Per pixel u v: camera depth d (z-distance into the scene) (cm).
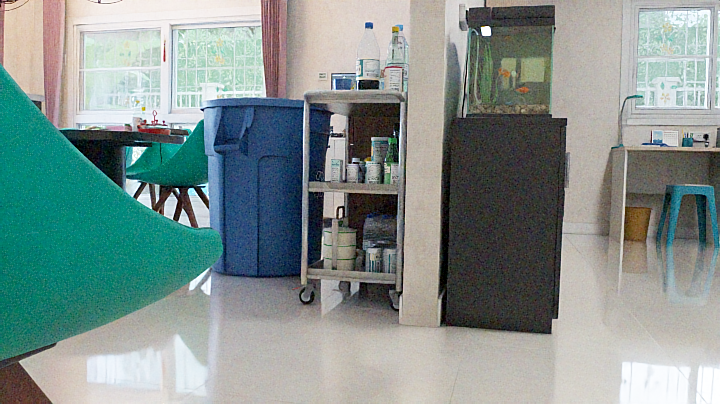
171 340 180.5
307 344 180.2
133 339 180.4
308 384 146.9
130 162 529.0
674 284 288.2
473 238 201.3
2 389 48.0
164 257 48.4
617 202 473.2
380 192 220.8
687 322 214.1
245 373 153.6
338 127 565.0
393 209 292.4
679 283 291.1
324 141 303.8
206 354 168.1
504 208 198.3
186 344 177.0
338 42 560.6
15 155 32.9
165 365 157.9
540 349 179.4
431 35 198.2
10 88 32.6
